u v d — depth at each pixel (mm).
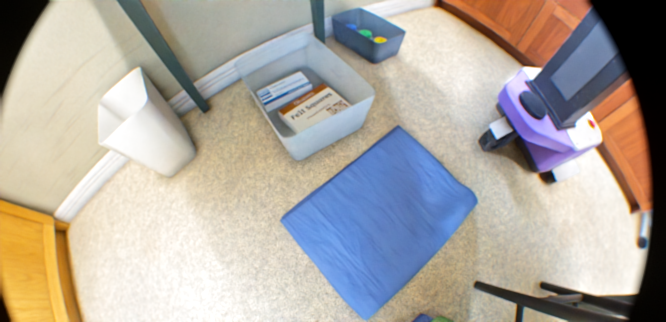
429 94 726
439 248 534
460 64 787
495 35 823
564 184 573
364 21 820
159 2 389
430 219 563
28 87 253
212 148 700
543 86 381
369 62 795
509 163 617
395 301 515
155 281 561
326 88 696
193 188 655
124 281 562
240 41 679
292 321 514
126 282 560
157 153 551
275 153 675
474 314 479
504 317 462
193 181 664
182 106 736
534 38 609
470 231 557
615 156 488
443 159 635
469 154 636
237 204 628
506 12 645
